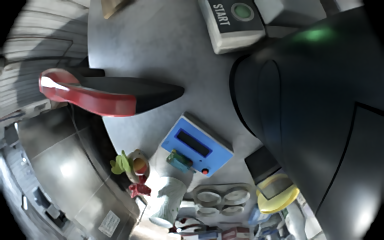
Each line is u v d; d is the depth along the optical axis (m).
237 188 0.246
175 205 0.205
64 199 0.397
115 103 0.052
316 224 0.140
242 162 0.233
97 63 0.193
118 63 0.192
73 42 0.426
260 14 0.089
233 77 0.172
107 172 1.039
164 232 2.301
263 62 0.077
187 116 0.194
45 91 0.052
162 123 0.222
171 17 0.158
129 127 0.233
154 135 0.232
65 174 0.516
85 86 0.054
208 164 0.208
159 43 0.176
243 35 0.100
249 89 0.111
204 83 0.192
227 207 0.265
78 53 0.592
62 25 0.213
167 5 0.149
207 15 0.110
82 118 0.874
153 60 0.186
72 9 0.176
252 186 0.255
